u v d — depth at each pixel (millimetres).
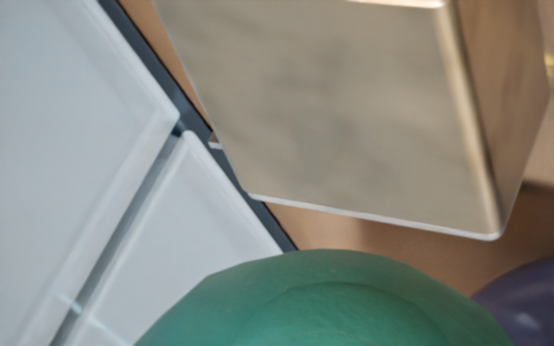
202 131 225
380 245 239
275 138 167
